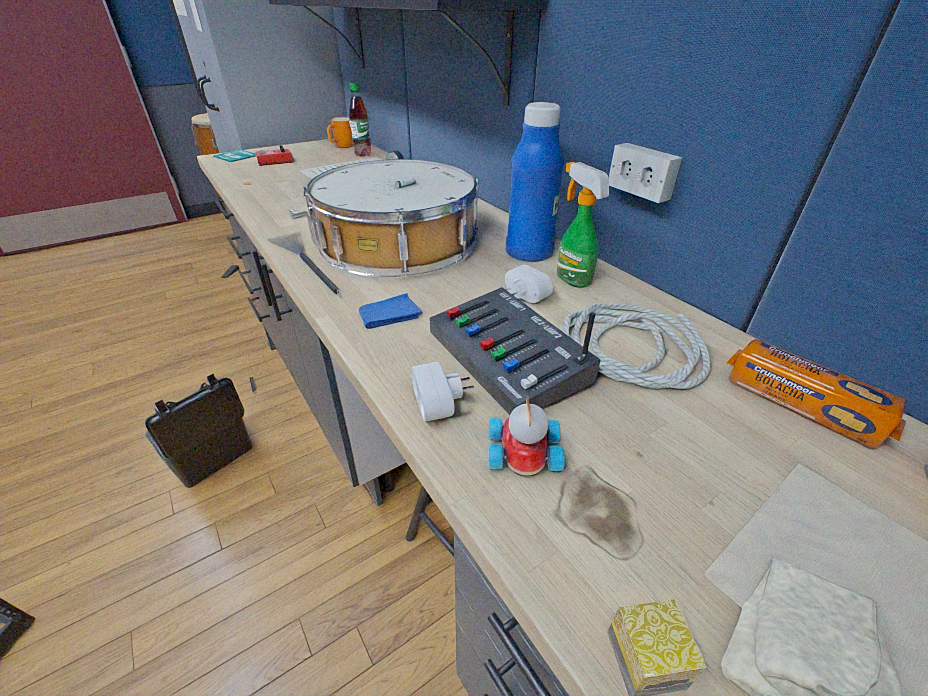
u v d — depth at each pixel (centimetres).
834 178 62.5
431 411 59.6
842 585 45.1
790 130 64.9
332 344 76.4
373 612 127.5
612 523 50.3
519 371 64.9
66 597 130.0
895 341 62.9
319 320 81.8
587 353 66.8
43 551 140.7
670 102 77.8
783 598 41.0
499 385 63.1
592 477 55.2
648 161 81.1
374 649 120.3
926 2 50.5
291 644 121.1
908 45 52.7
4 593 130.7
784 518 51.0
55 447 173.3
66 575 135.0
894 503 52.7
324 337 79.9
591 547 48.1
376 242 90.2
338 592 131.8
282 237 110.2
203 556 139.9
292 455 171.3
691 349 75.9
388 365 71.9
